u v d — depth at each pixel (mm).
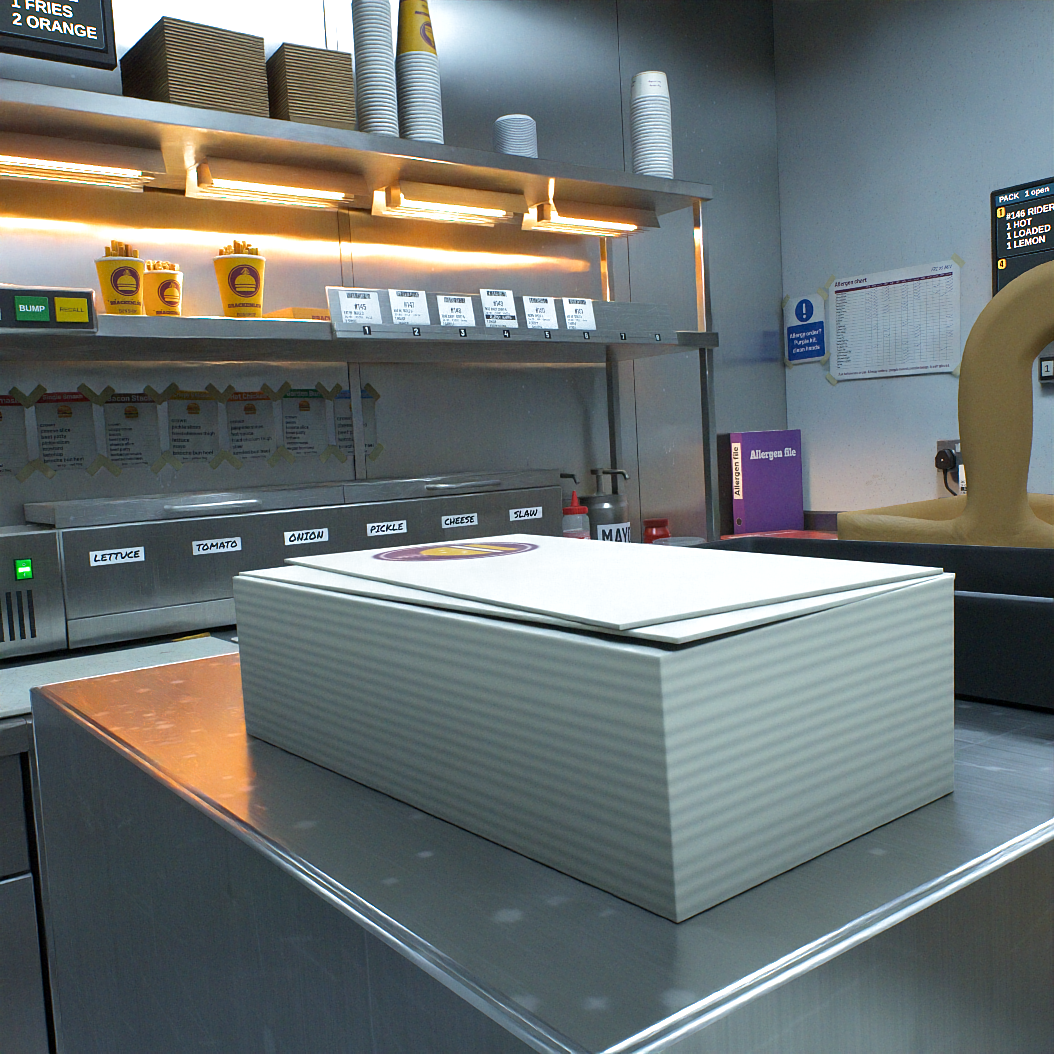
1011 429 526
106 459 2060
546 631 184
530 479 2327
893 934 161
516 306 2127
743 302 3155
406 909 173
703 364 2494
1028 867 185
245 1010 219
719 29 3057
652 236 2923
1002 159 2668
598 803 175
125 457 2082
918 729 204
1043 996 190
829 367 3148
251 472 2242
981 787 216
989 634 275
